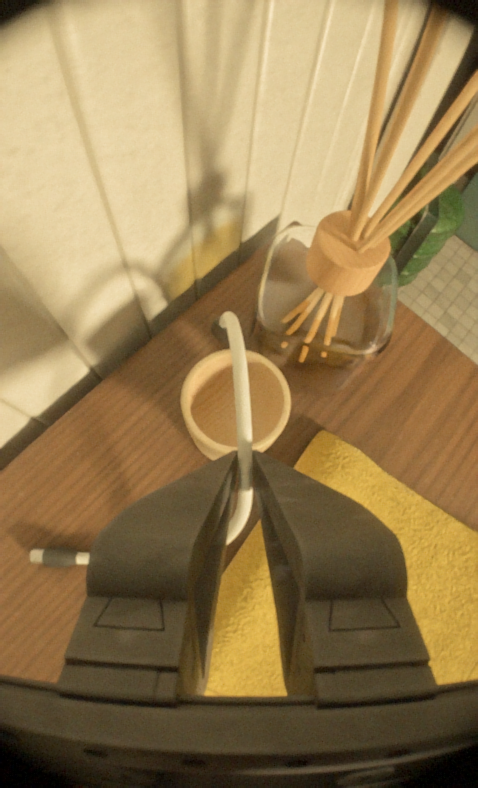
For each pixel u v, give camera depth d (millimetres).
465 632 175
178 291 244
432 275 1287
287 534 79
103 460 204
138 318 230
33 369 183
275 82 166
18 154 104
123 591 66
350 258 143
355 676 53
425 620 177
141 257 190
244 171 204
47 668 167
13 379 176
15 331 156
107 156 130
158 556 67
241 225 251
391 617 61
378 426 220
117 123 123
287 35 147
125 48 103
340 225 149
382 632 59
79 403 214
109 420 211
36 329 165
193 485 101
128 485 200
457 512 205
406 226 986
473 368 237
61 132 110
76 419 210
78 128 115
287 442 213
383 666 55
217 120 158
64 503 195
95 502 196
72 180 127
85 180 131
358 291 158
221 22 120
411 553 188
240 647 163
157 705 52
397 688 51
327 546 68
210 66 133
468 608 179
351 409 222
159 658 56
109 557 67
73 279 163
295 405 221
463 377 234
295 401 222
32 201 120
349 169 317
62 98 102
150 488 200
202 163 173
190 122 149
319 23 154
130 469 203
